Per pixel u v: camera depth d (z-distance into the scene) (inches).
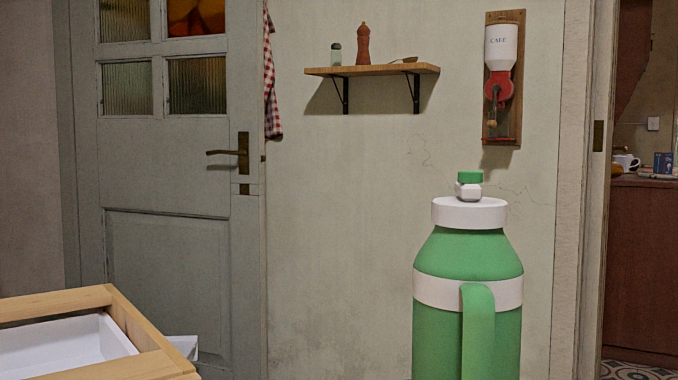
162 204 80.50
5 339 34.93
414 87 72.63
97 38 83.07
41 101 96.27
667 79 135.82
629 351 104.02
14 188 101.63
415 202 74.25
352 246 78.98
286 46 80.75
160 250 81.71
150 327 31.05
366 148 76.66
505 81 64.23
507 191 68.86
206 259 78.41
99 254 86.58
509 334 18.33
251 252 74.96
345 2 76.07
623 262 102.39
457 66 70.17
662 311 100.32
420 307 19.06
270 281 85.73
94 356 37.40
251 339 76.28
